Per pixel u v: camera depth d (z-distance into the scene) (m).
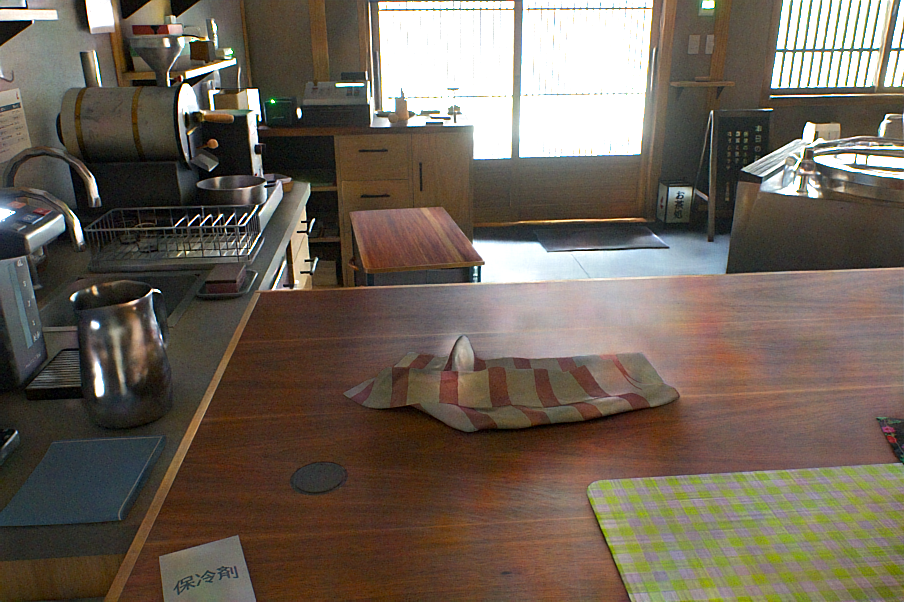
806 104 5.161
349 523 0.718
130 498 0.885
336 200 4.094
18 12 1.486
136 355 1.031
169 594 0.622
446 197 3.673
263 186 2.042
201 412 0.922
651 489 0.763
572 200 5.349
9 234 1.053
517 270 4.364
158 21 2.929
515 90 4.991
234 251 1.763
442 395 0.910
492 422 0.865
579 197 5.345
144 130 1.884
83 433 1.049
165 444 1.020
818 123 3.474
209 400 0.951
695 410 0.918
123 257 1.727
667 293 1.303
